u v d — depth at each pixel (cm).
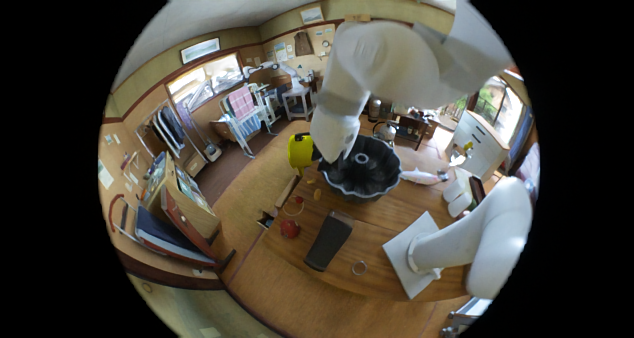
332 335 29.6
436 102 8.3
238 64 182.3
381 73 6.0
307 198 39.9
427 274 16.0
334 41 10.4
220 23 72.3
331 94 15.2
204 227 83.8
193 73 106.0
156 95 56.5
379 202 35.6
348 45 8.0
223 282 60.5
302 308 49.7
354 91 13.8
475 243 5.6
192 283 27.6
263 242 30.6
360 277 21.9
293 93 180.7
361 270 23.1
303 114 209.5
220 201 121.2
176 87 88.3
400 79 5.4
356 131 19.9
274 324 36.4
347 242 29.1
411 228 26.9
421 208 30.8
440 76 5.2
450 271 13.1
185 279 25.0
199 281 35.4
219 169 162.0
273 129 216.1
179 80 87.3
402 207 32.8
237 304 42.4
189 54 74.3
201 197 117.8
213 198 124.7
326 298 55.3
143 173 48.0
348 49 8.2
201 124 163.7
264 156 166.7
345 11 101.1
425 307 26.0
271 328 32.3
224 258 75.2
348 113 16.8
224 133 169.8
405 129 140.3
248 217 106.7
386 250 24.8
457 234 9.8
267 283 64.0
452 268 13.4
